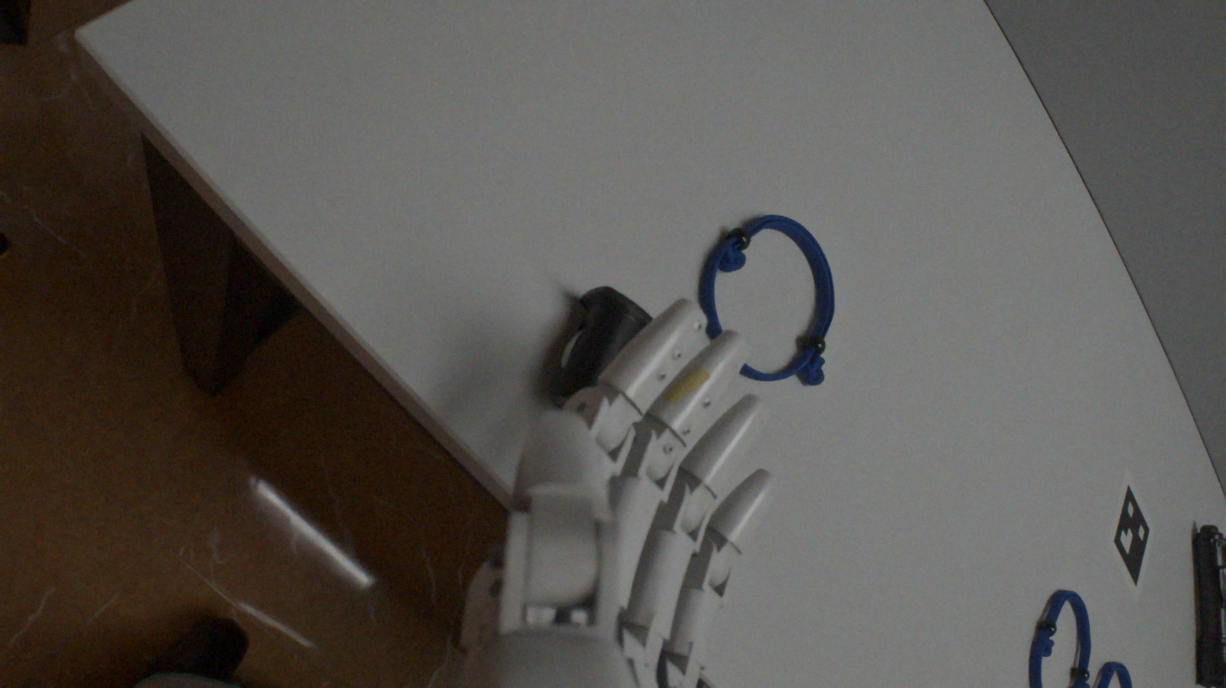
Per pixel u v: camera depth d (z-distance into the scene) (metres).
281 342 0.913
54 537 0.735
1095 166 0.505
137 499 0.791
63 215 0.789
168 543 0.801
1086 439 0.450
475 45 0.236
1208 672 0.516
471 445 0.214
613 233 0.256
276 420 0.895
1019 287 0.425
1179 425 0.568
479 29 0.238
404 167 0.216
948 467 0.350
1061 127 0.502
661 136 0.277
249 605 0.840
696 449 0.184
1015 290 0.421
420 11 0.227
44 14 0.800
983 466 0.370
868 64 0.369
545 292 0.236
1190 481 0.568
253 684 0.825
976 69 0.444
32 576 0.715
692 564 0.184
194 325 0.475
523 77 0.245
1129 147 0.479
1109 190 0.511
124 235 0.825
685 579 0.182
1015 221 0.437
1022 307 0.423
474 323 0.221
